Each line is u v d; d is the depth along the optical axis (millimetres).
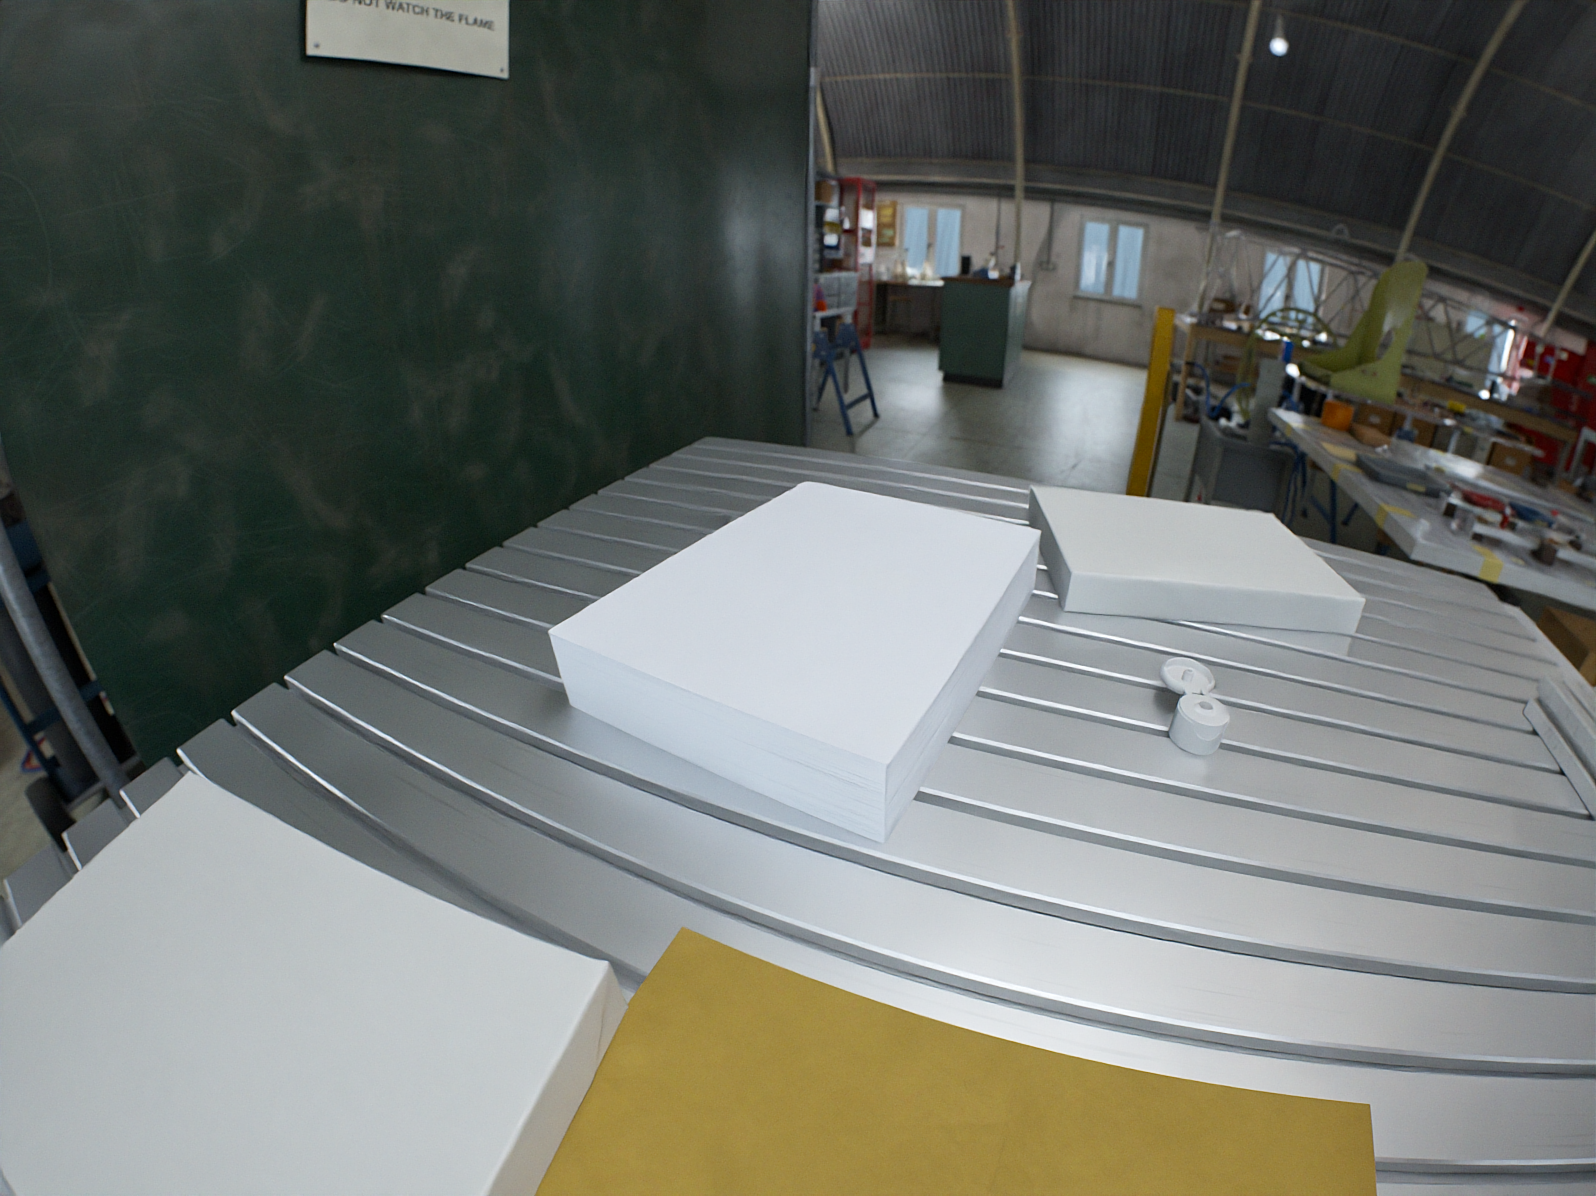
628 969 244
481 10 577
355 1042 165
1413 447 1659
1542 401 3685
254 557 550
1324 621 475
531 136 738
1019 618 495
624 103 890
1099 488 3337
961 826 316
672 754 358
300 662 625
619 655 348
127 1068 127
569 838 308
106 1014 140
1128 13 4736
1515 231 4550
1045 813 322
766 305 1534
